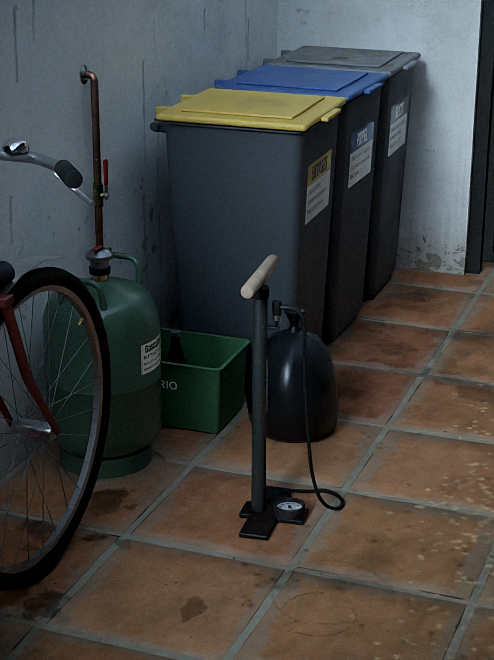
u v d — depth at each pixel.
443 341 4.541
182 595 3.055
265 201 3.886
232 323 4.063
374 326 4.667
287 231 3.898
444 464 3.678
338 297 4.450
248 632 2.921
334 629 2.931
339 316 4.499
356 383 4.199
